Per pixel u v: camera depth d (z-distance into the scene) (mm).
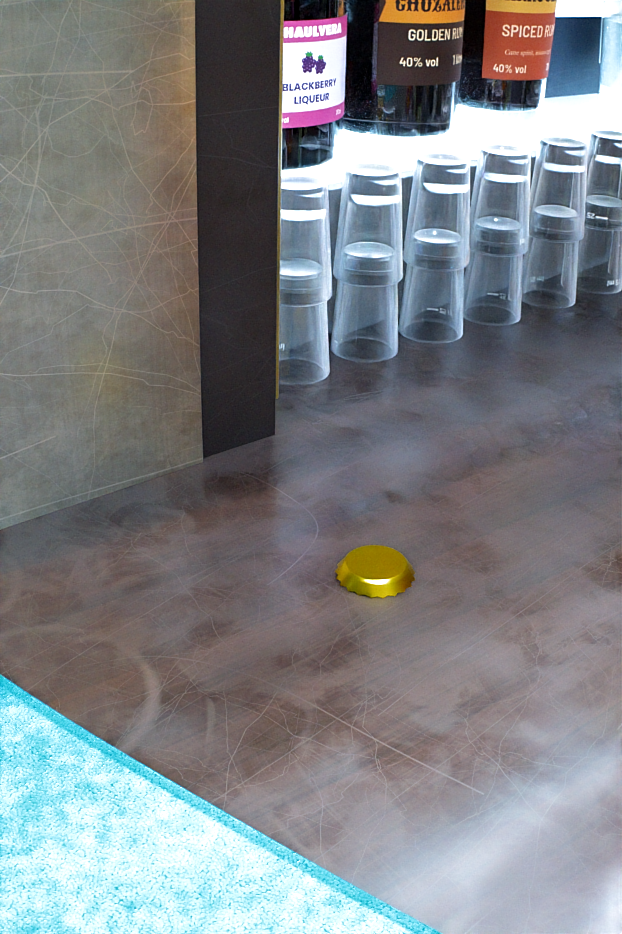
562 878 313
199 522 480
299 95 578
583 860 319
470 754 360
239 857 316
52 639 406
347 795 342
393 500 500
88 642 405
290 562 455
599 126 745
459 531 479
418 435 555
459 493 507
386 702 382
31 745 354
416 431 559
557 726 372
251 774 349
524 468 529
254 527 477
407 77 630
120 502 492
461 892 308
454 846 324
